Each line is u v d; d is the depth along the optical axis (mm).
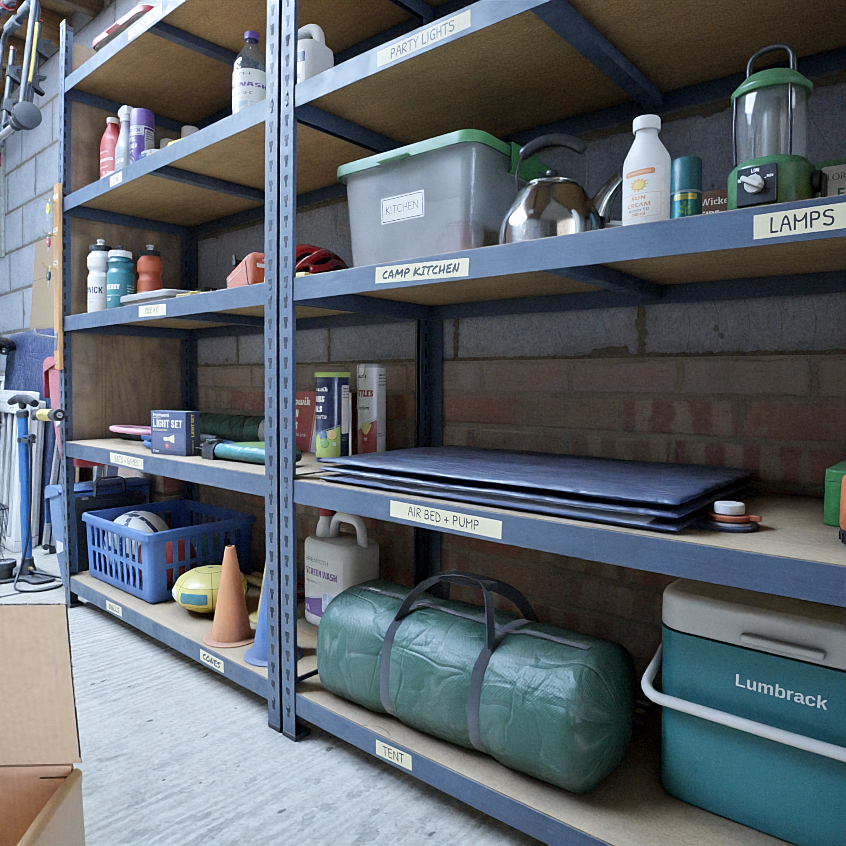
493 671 988
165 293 1594
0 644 552
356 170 1174
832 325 1031
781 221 675
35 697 562
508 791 942
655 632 1240
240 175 1692
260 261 1385
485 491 962
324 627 1210
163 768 1148
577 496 902
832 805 779
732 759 860
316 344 1856
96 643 1704
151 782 1105
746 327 1117
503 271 905
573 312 1332
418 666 1064
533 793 937
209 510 2120
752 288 1099
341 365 1791
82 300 2001
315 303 1292
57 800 532
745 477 1126
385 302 1444
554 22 912
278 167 1226
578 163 1312
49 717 567
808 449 1060
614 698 939
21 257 3421
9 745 566
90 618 1887
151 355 2183
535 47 1030
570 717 887
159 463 1560
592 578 1324
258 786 1104
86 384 2022
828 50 1006
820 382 1045
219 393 2190
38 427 2680
